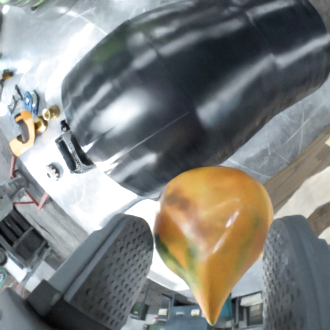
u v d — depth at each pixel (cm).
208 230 5.6
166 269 49.6
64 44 22.4
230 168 7.5
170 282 53.5
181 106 8.1
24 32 21.0
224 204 6.0
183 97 7.9
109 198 37.9
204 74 7.4
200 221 5.9
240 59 7.2
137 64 7.5
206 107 8.2
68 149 33.8
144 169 10.7
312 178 17.7
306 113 19.5
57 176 37.7
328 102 16.9
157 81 7.6
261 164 26.0
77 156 31.4
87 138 9.5
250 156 25.8
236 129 9.7
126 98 8.2
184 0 7.7
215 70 7.4
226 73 7.5
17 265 245.8
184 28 6.9
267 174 26.5
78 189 39.4
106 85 8.2
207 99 8.0
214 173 7.3
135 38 7.4
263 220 5.8
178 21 6.9
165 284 51.6
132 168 10.5
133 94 8.1
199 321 178.0
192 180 7.4
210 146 10.0
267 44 6.7
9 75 25.8
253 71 7.5
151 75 7.6
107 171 10.6
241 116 9.1
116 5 17.8
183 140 9.4
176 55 7.1
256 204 5.9
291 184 20.9
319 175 16.8
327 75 7.6
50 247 285.9
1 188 117.1
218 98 8.1
